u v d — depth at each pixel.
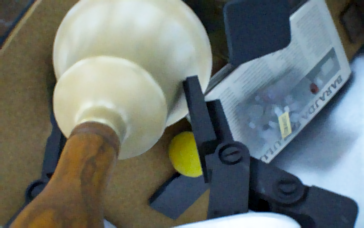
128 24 0.127
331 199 0.098
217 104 0.134
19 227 0.053
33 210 0.058
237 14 0.290
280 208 0.101
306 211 0.097
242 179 0.101
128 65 0.107
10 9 1.008
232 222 0.084
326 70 0.518
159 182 0.513
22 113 0.365
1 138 0.364
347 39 0.561
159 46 0.127
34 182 0.112
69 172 0.075
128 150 0.120
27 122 0.373
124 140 0.112
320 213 0.095
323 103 0.553
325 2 0.496
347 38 0.560
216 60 0.456
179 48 0.138
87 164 0.079
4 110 0.352
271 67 0.460
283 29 0.321
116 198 0.490
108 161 0.087
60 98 0.110
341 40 0.554
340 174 0.508
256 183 0.105
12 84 0.343
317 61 0.498
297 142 0.602
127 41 0.118
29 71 0.347
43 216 0.056
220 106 0.133
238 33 0.300
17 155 0.385
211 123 0.116
